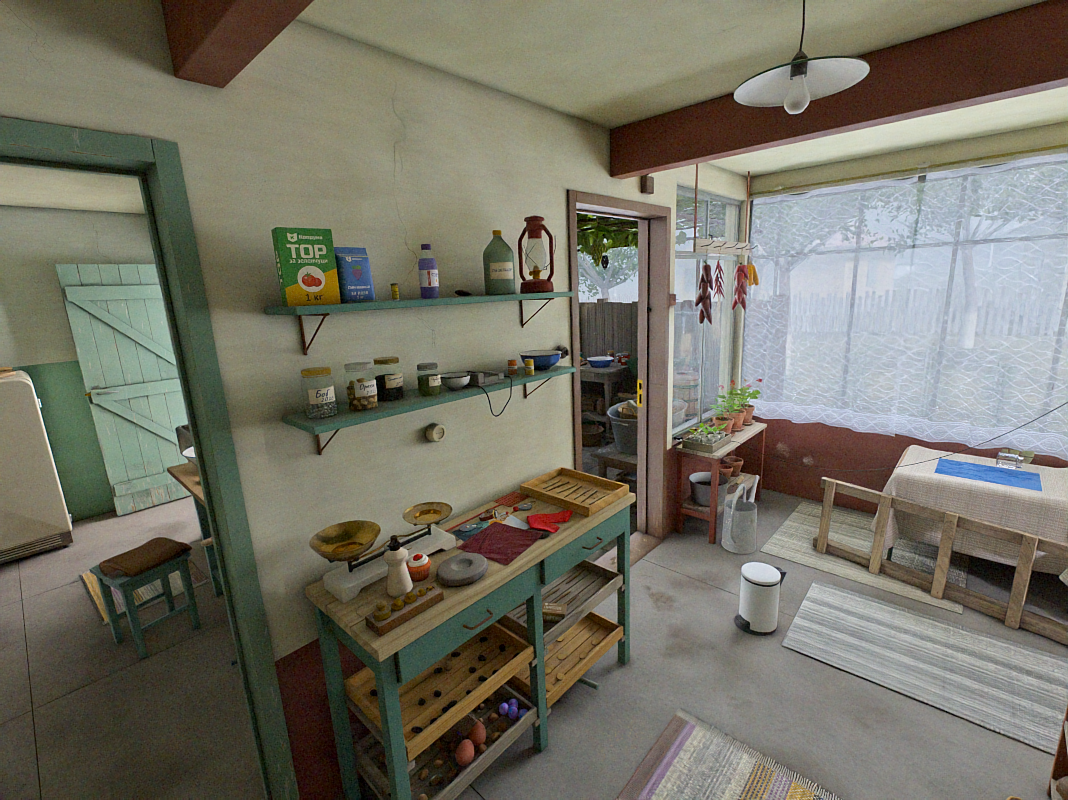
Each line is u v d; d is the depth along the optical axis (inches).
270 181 50.83
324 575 56.95
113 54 41.08
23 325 139.61
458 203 68.31
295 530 57.07
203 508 106.27
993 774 64.44
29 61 37.71
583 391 247.05
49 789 67.92
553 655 88.48
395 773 51.16
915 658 84.02
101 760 71.92
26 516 126.54
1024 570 88.36
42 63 38.21
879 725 72.11
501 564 60.77
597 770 67.25
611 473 172.67
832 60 46.40
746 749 69.28
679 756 68.50
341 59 54.55
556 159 81.61
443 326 68.93
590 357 217.65
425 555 58.76
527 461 85.32
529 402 83.88
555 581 83.22
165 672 88.52
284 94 50.81
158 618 94.47
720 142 78.42
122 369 150.65
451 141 66.27
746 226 134.94
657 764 67.50
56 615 106.32
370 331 60.96
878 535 106.97
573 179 85.32
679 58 63.39
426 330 66.95
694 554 119.26
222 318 49.14
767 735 71.30
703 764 67.22
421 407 57.97
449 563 59.10
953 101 59.60
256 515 53.73
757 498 146.26
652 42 58.85
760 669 83.37
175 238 45.23
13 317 138.00
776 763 67.14
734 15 53.61
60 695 84.32
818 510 138.40
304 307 46.84
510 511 75.12
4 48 36.72
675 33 56.95
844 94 66.59
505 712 68.77
